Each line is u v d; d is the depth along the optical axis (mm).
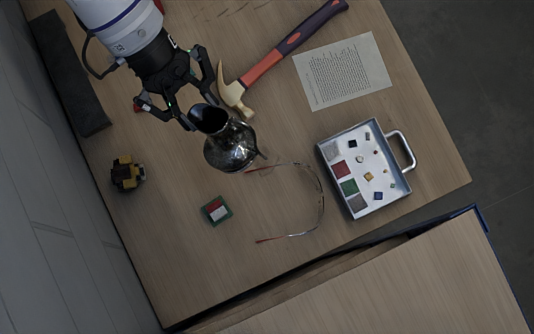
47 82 1568
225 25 1646
